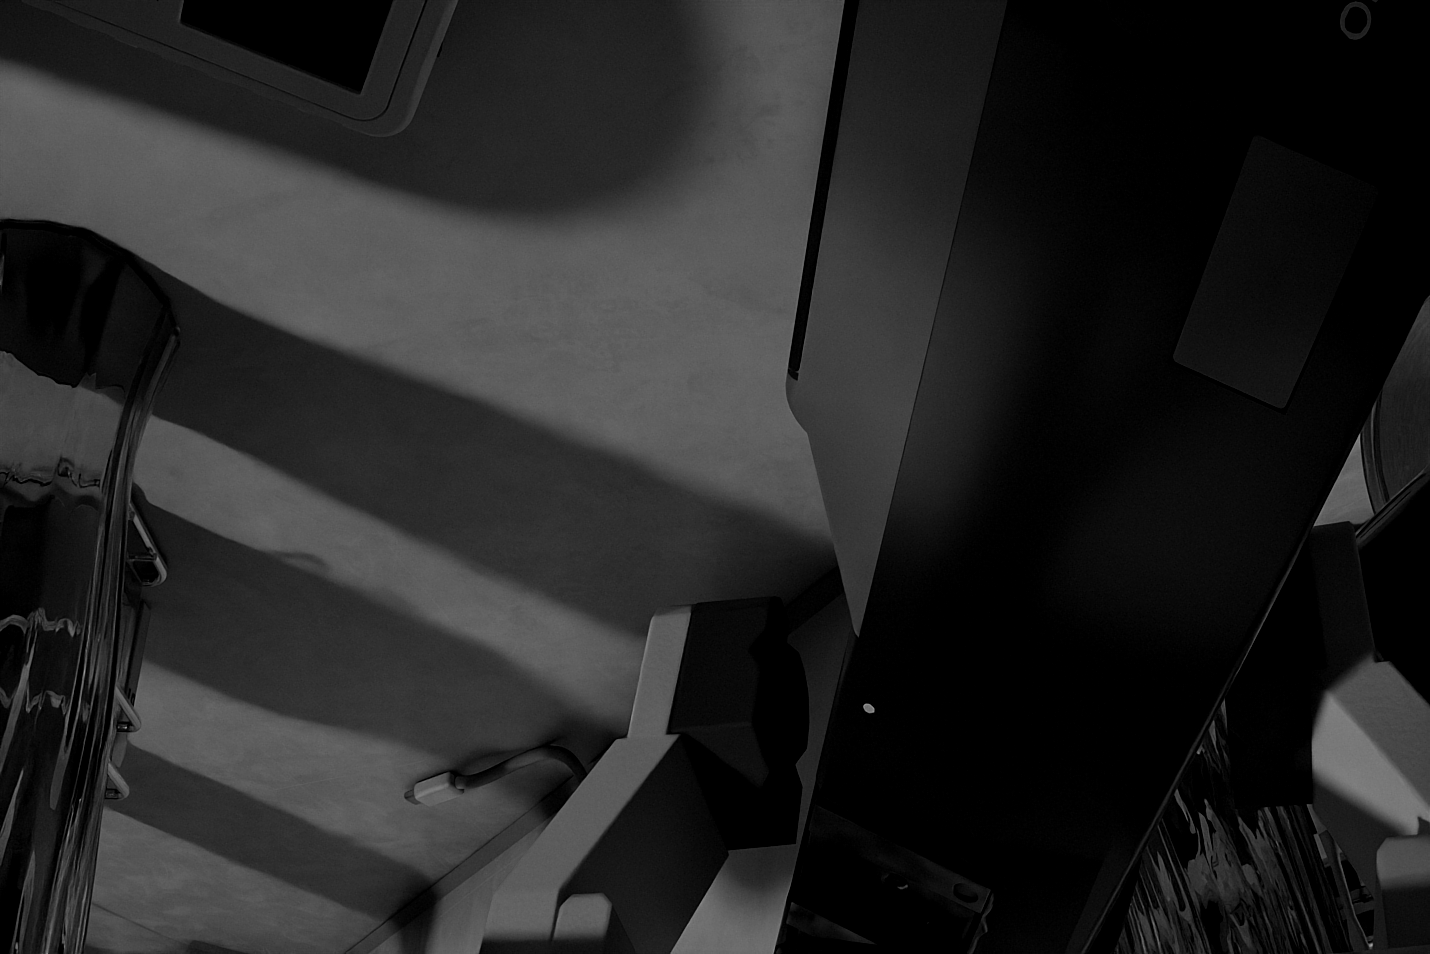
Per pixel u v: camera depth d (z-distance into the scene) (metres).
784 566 0.497
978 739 0.127
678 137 0.351
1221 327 0.093
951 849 0.138
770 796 0.159
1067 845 0.131
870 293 0.103
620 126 0.349
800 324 0.108
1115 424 0.101
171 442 0.452
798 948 0.123
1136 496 0.104
